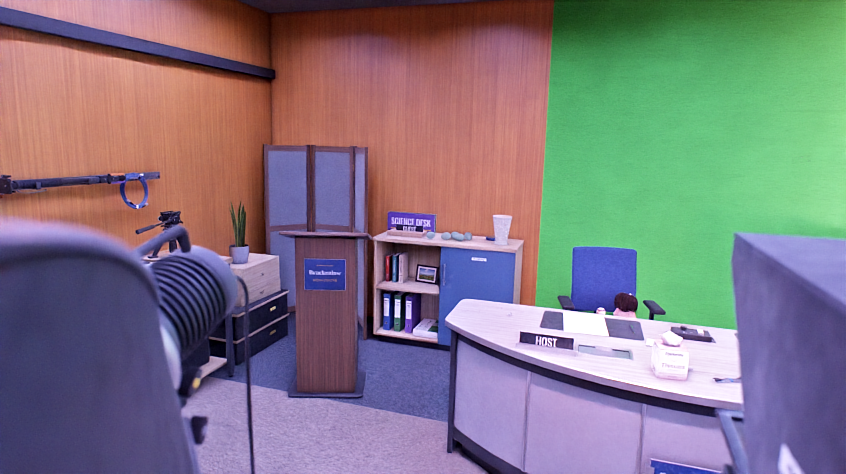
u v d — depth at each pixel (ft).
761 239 2.018
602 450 7.304
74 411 0.696
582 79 13.156
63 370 0.674
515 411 8.116
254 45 14.970
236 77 14.338
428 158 14.698
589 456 7.416
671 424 6.839
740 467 2.176
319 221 15.720
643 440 7.016
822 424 1.265
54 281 0.664
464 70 14.025
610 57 12.884
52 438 0.638
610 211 13.420
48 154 9.567
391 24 14.451
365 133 15.168
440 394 11.616
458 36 13.940
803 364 1.401
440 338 13.813
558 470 7.722
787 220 12.241
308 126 15.697
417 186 14.921
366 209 14.011
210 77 13.385
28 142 9.212
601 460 7.330
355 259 11.102
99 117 10.490
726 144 12.394
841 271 1.514
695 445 6.768
